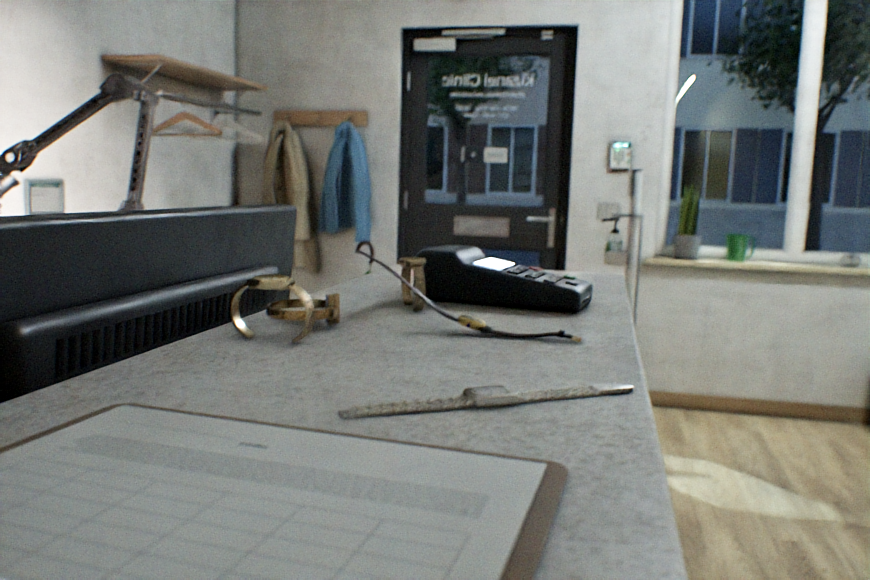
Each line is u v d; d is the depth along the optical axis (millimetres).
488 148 4303
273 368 459
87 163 3272
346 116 4320
